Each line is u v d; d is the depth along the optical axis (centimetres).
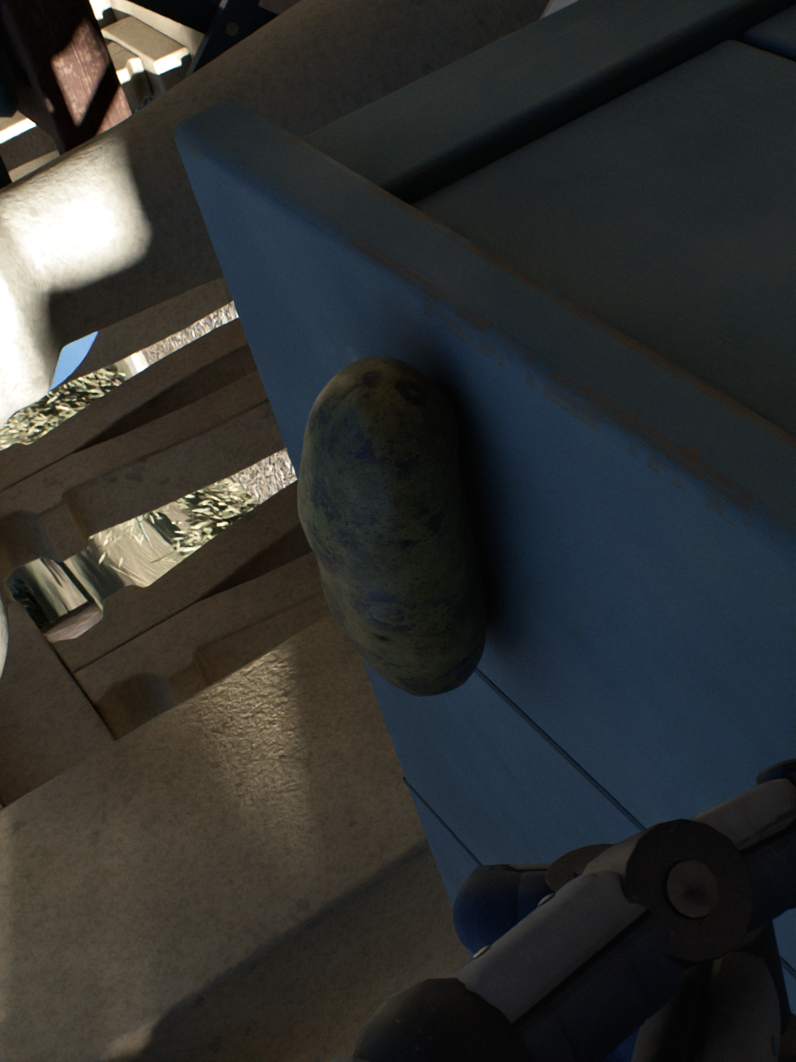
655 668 32.1
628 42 42.8
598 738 37.2
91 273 90.6
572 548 32.6
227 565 121.8
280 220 38.0
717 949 16.1
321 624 102.6
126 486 136.1
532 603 36.4
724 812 16.8
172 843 91.5
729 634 28.3
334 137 42.6
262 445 139.4
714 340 32.9
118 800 95.1
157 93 204.1
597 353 29.9
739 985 17.1
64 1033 83.4
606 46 42.9
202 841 91.1
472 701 44.9
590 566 32.3
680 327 33.5
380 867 86.8
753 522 25.7
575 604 34.1
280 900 86.7
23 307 87.8
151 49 202.2
